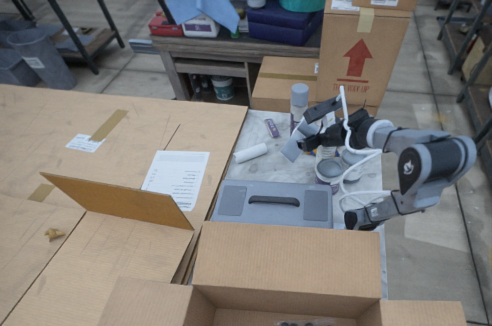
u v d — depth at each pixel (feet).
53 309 2.010
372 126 1.629
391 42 2.958
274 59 4.308
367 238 1.755
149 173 2.975
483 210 6.406
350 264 1.702
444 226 6.167
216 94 6.204
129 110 3.585
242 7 5.230
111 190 1.992
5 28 9.329
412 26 11.630
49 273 2.164
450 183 1.353
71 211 2.486
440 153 1.183
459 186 6.805
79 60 9.202
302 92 2.756
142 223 2.419
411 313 1.562
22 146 3.213
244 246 1.753
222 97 6.185
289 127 3.513
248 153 3.092
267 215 2.323
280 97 3.756
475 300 5.253
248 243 1.759
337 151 3.176
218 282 1.681
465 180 6.913
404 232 6.082
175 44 4.673
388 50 3.031
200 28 4.411
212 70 5.064
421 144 1.204
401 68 9.807
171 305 1.605
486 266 5.636
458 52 9.002
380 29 2.866
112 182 2.908
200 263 1.722
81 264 2.205
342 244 1.745
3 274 2.160
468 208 6.438
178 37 4.577
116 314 1.517
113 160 3.086
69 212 2.481
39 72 8.398
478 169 7.118
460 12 12.393
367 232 1.768
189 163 3.057
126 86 9.209
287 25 4.193
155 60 10.130
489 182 6.876
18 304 2.031
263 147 3.140
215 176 2.940
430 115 8.341
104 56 10.293
